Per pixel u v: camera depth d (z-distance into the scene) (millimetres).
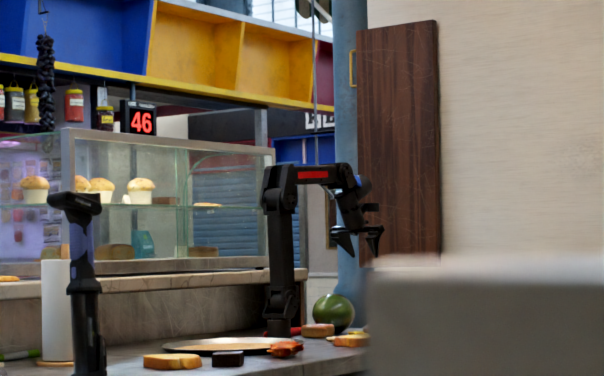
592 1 4018
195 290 3306
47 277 2480
